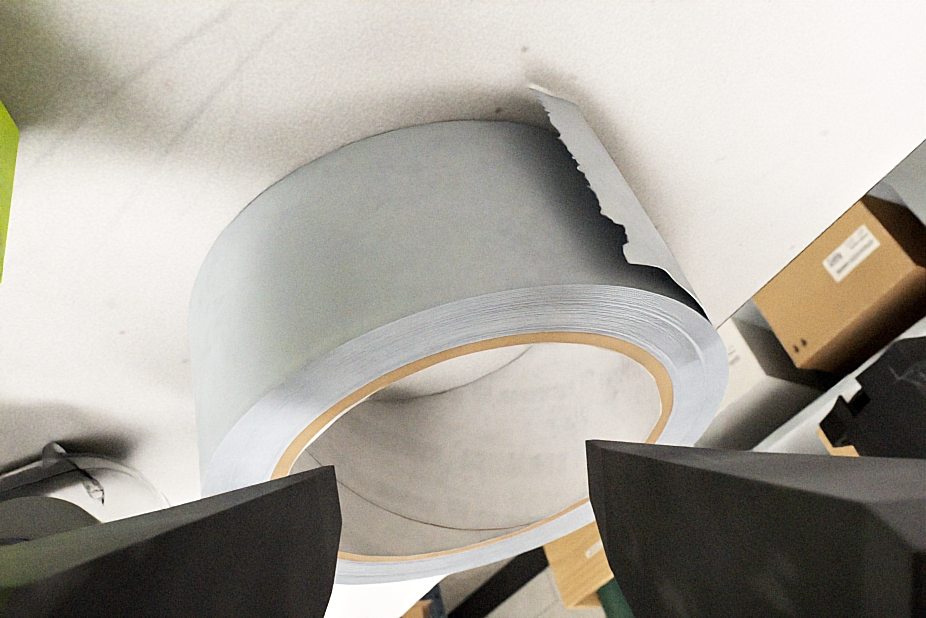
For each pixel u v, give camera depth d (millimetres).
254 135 149
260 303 143
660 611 98
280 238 148
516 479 208
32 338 172
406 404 225
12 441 195
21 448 198
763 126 183
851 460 76
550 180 151
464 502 207
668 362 159
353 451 207
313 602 109
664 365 159
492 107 158
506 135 157
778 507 66
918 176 1290
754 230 211
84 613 61
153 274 168
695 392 171
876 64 177
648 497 97
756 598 72
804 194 205
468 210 140
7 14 121
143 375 190
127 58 131
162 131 143
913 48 177
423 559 198
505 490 207
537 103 161
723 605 80
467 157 150
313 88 145
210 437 145
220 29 132
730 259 218
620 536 110
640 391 182
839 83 179
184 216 158
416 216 140
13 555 69
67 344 176
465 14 142
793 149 191
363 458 208
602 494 116
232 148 150
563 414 209
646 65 161
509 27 146
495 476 210
